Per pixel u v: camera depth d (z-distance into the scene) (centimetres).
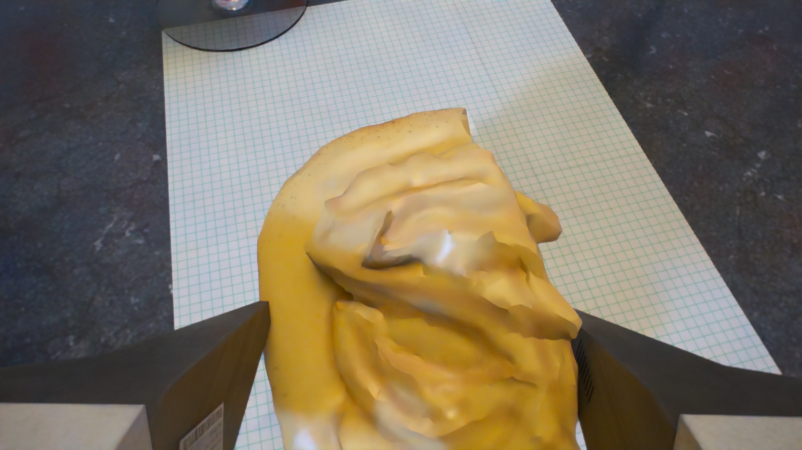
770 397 8.2
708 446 6.9
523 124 33.5
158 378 8.5
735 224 29.8
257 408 24.8
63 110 34.3
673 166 31.9
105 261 28.8
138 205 30.6
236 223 29.9
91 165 32.0
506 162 32.0
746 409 7.9
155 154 32.4
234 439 11.2
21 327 26.9
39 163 32.1
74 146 32.8
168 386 8.2
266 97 34.8
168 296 27.7
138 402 7.9
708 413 7.8
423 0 39.7
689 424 7.2
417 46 37.2
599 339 10.8
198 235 29.5
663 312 27.1
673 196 30.8
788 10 39.0
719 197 30.7
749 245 29.1
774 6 39.2
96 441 6.8
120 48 37.2
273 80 35.5
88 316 27.2
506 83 35.3
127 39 37.7
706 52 36.8
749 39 37.4
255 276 28.2
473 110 34.1
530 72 35.8
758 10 39.0
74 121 33.8
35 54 36.9
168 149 32.6
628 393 9.1
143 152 32.5
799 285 27.9
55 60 36.6
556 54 36.7
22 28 38.2
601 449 10.4
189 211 30.3
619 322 26.9
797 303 27.4
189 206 30.5
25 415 7.3
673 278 28.1
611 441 9.8
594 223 29.8
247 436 24.2
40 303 27.5
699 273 28.2
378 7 39.3
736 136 33.0
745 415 7.8
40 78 35.7
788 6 39.2
